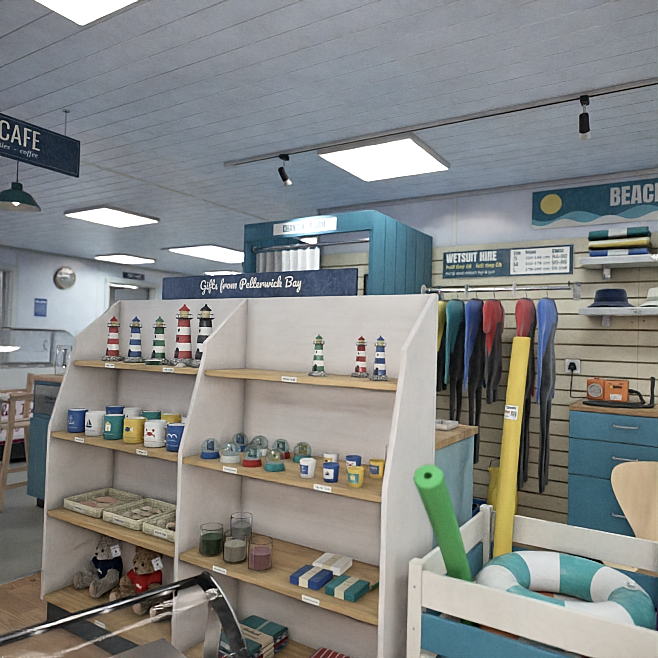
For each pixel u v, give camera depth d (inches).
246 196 172.07
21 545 124.25
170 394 94.99
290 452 80.79
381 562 58.82
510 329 150.48
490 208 155.39
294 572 67.87
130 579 90.01
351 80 93.51
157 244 267.86
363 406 74.96
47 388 148.35
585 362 140.26
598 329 139.42
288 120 111.37
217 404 81.03
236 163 137.43
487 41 80.32
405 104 102.30
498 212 154.15
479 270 155.37
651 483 75.22
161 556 89.60
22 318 293.82
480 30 77.56
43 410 148.95
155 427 81.32
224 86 97.14
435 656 64.87
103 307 335.02
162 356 90.25
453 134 116.25
